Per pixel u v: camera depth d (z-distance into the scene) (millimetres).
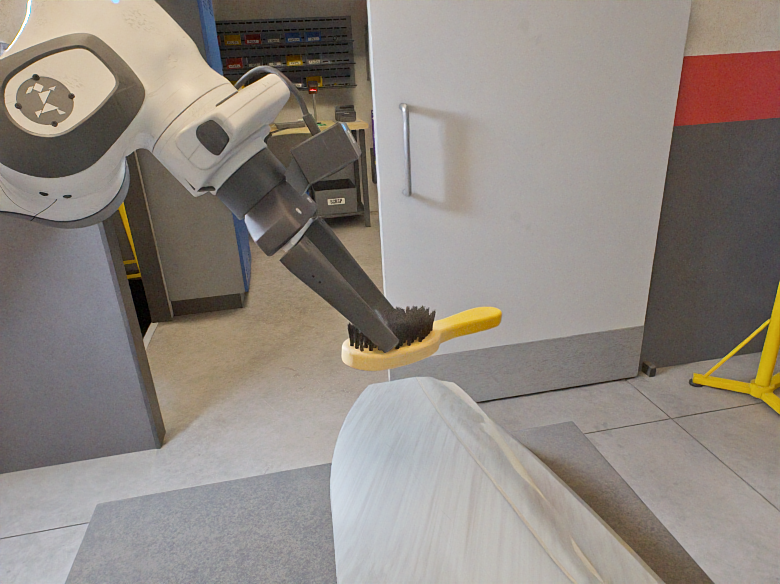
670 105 1935
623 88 1878
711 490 1748
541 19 1740
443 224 1931
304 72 4819
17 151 357
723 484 1770
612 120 1913
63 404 1951
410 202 1877
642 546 613
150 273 3070
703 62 1953
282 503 702
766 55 1991
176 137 411
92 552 645
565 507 509
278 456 2011
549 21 1747
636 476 1822
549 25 1751
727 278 2332
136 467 1996
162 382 2549
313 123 437
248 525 671
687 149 2068
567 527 478
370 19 1642
